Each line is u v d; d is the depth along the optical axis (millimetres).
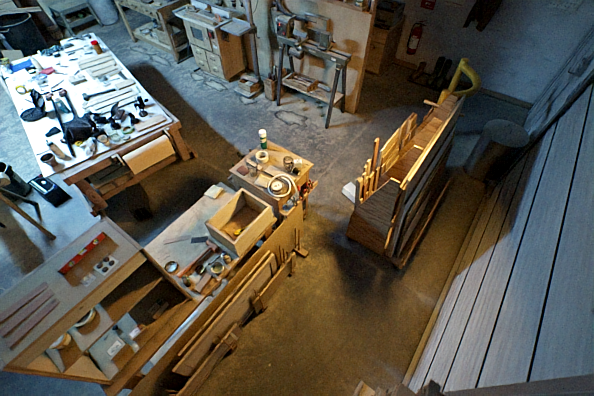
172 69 4978
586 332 924
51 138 2861
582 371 858
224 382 2276
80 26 5942
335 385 2266
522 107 4363
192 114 4253
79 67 3615
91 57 3759
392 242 2540
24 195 3347
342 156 3747
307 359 2372
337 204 3295
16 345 1094
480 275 2086
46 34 5732
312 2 3506
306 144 3879
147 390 1847
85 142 2772
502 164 3255
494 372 1280
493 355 1370
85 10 5899
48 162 2559
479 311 1784
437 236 3052
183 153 3394
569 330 999
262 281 2378
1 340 1104
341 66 3465
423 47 4658
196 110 4309
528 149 2826
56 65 3665
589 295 1002
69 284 1233
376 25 4296
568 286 1146
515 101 4373
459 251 2949
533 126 3502
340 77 3978
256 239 2219
